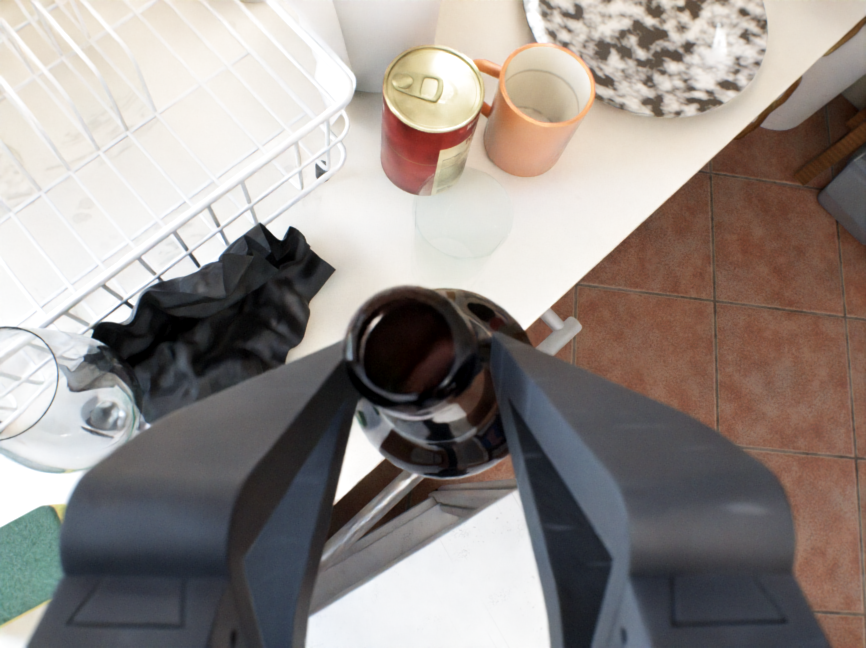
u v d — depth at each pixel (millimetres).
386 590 575
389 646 563
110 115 590
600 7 668
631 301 1577
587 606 100
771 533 70
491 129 578
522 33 656
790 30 692
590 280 1580
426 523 1255
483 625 575
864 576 1459
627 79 646
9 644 473
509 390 129
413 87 503
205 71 611
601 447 83
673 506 71
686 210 1656
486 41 649
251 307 553
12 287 541
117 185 573
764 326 1594
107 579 70
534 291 586
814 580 1446
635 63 654
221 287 472
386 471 1419
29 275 545
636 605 68
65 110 562
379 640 564
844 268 1659
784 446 1520
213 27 624
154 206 572
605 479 76
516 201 607
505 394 133
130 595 69
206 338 510
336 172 574
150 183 577
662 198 623
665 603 68
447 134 497
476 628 574
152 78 604
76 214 563
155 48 612
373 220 588
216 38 621
